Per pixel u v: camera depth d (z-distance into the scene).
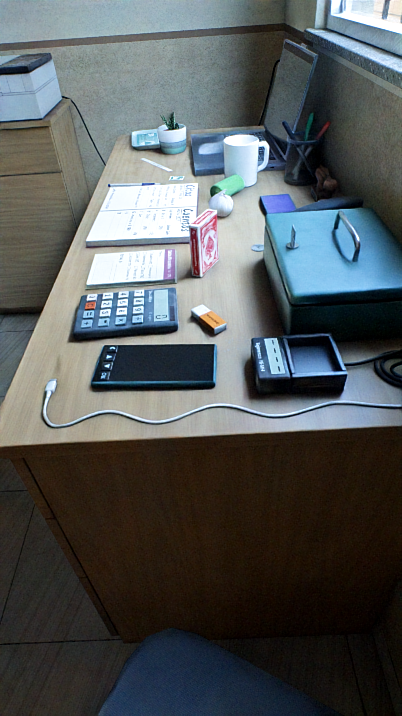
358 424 0.485
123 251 0.827
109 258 0.791
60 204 1.610
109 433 0.495
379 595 0.829
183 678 0.541
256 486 0.575
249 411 0.506
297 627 0.937
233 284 0.718
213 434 0.487
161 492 0.580
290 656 0.950
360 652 0.948
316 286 0.550
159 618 0.885
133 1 1.493
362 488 0.583
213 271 0.753
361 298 0.545
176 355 0.574
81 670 0.952
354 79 0.898
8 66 1.324
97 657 0.969
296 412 0.499
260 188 1.028
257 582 0.778
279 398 0.521
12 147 1.478
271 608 0.861
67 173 1.608
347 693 0.896
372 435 0.490
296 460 0.539
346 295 0.542
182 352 0.578
